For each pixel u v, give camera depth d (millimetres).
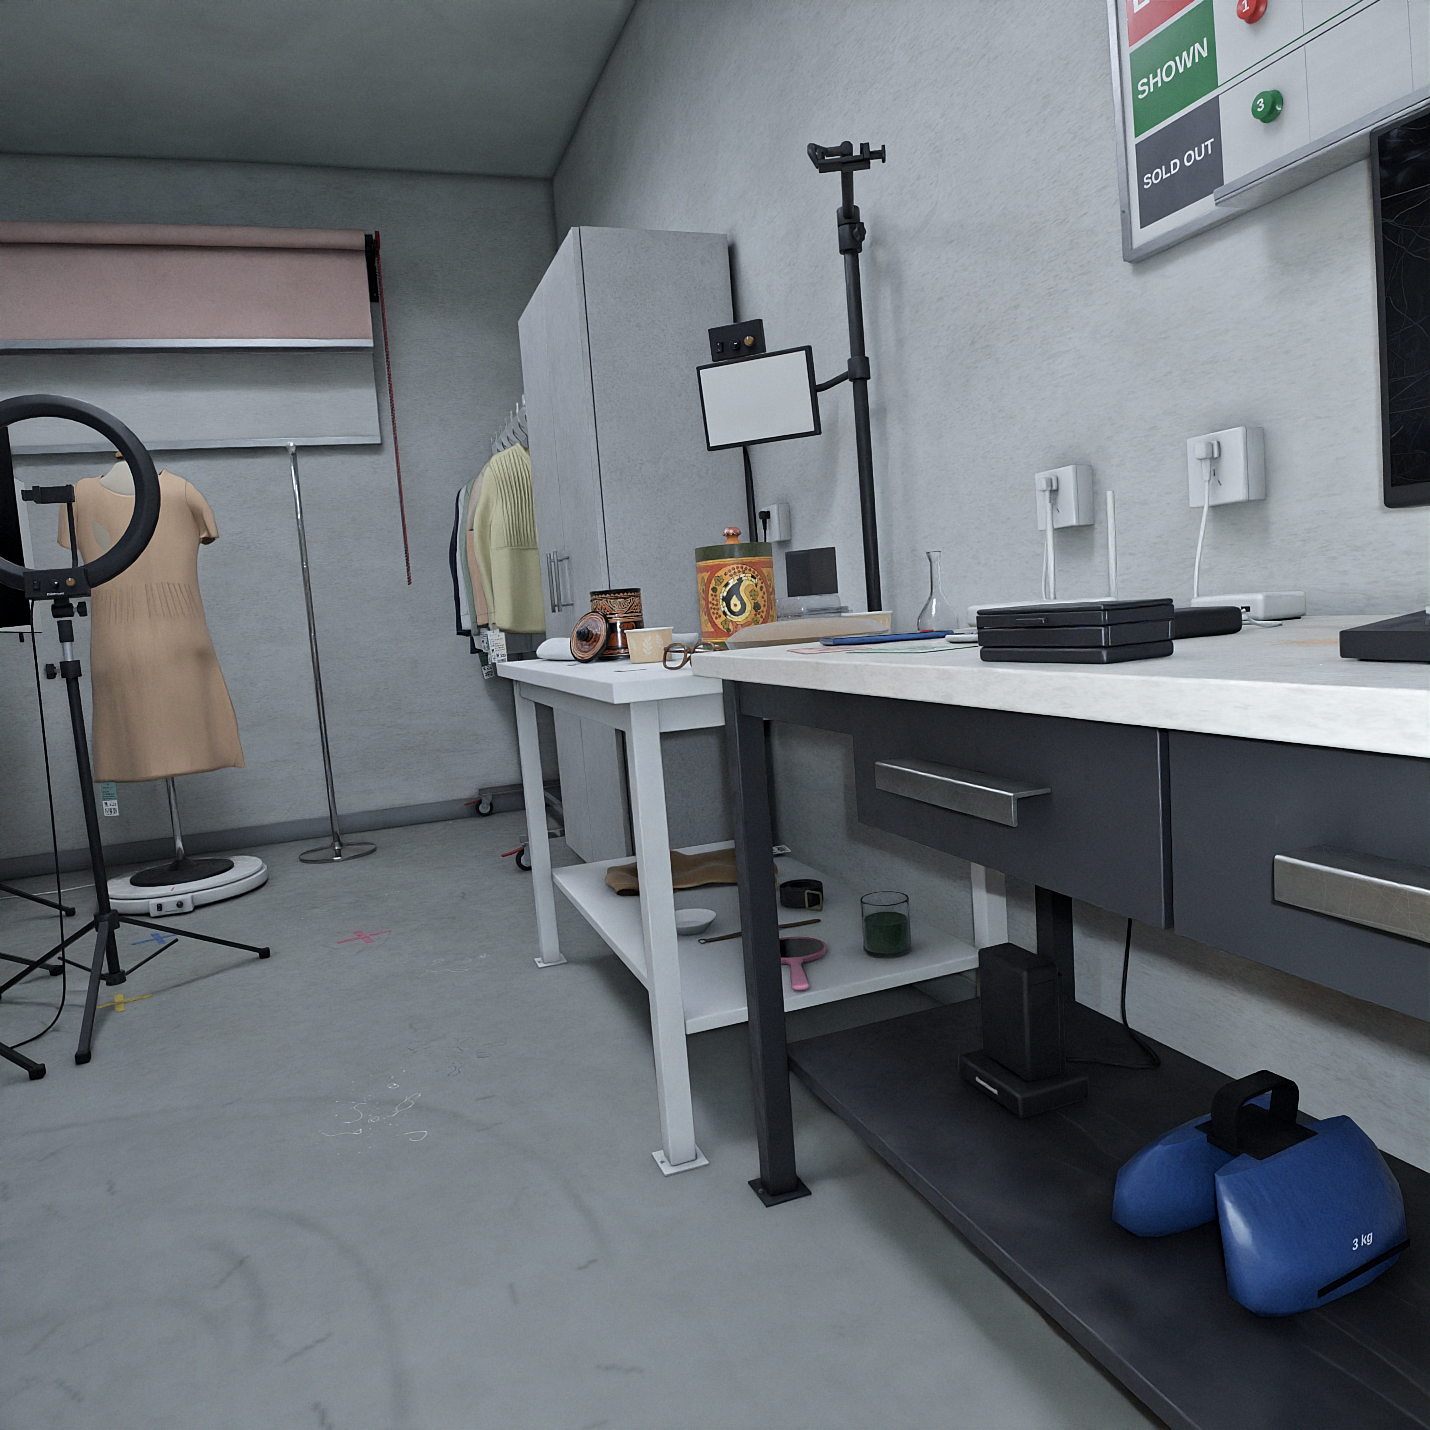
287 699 4102
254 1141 1644
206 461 3937
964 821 839
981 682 743
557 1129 1622
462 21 3107
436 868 3479
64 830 3845
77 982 2516
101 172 3734
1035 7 1451
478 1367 1098
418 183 4141
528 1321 1169
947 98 1676
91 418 2262
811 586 1993
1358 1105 1152
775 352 2091
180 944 2789
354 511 4144
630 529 2527
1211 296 1228
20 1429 1031
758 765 1332
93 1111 1786
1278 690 503
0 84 3166
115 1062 2000
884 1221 1313
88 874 3777
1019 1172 1052
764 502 2577
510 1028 2048
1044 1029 1180
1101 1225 951
